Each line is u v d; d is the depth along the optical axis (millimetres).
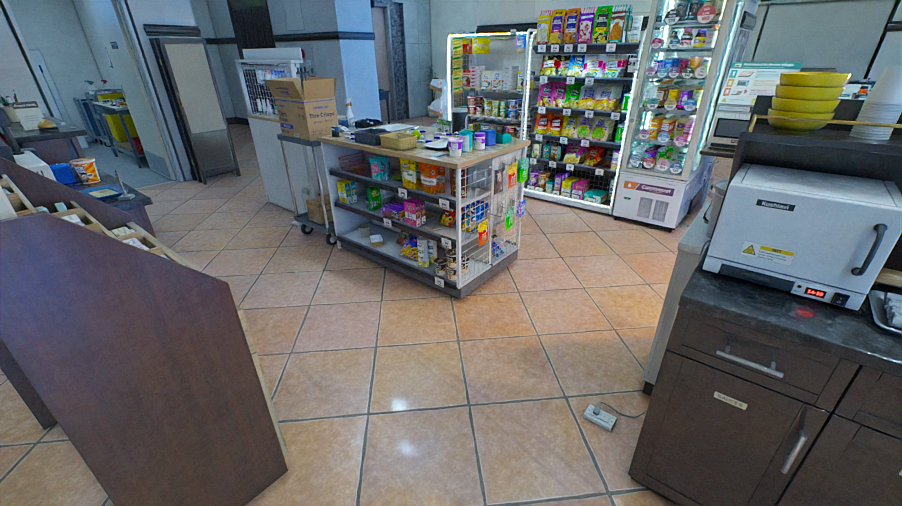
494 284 2704
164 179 5047
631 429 1660
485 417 1721
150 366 1024
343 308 2465
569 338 2189
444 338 2199
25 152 1662
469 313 2407
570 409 1758
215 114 4736
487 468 1511
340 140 2636
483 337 2203
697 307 1014
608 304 2480
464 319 2353
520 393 1840
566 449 1580
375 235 3017
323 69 6516
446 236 2387
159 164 5102
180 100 4392
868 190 949
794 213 946
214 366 1160
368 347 2139
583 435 1639
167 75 4337
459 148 2186
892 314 903
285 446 1464
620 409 1753
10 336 803
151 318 994
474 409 1760
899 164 1026
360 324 2318
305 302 2528
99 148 6760
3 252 762
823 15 5275
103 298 905
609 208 3763
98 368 936
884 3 4920
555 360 2035
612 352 2085
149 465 1093
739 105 2893
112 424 993
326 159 2847
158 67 4378
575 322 2318
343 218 3115
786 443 1018
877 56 5123
